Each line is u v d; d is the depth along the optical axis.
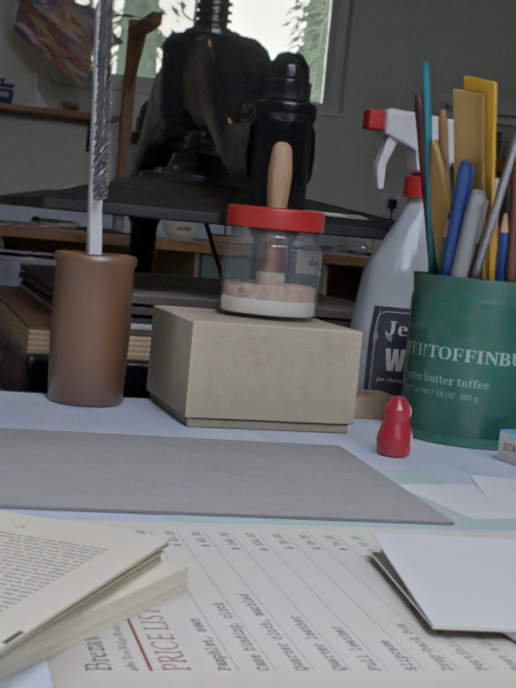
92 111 0.990
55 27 4.282
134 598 0.459
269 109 1.060
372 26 5.114
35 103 4.642
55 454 0.739
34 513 0.602
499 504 0.723
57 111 4.648
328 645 0.448
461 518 0.678
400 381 1.085
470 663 0.443
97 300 0.932
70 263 0.933
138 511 0.619
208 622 0.461
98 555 0.463
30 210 4.797
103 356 0.939
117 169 4.837
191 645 0.434
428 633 0.472
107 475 0.694
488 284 0.904
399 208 5.232
